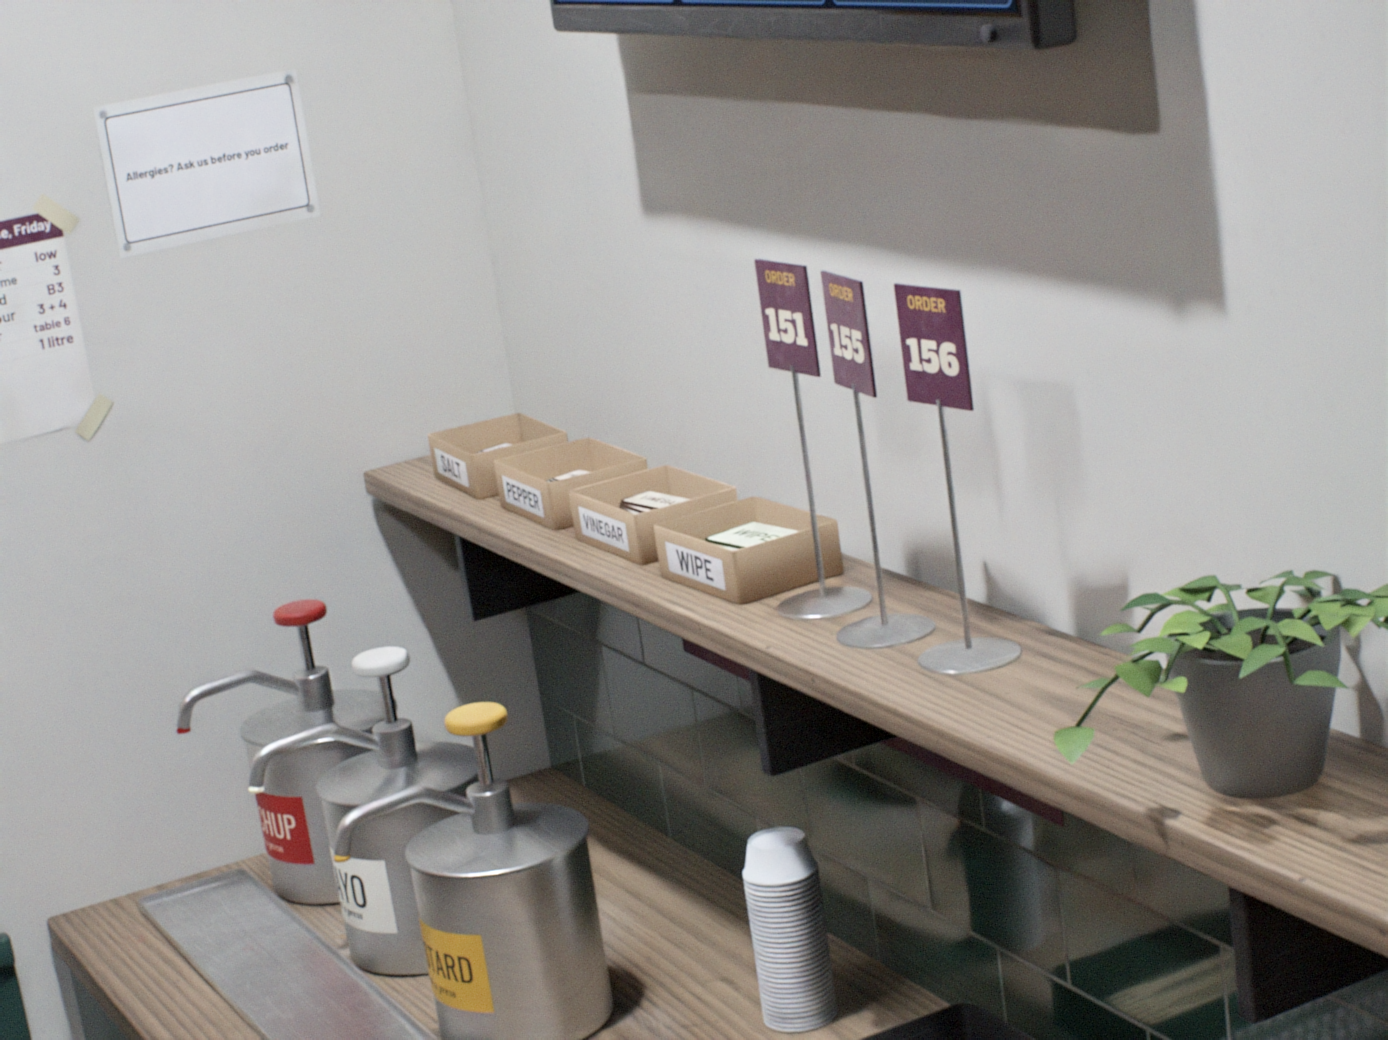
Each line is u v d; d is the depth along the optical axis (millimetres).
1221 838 1602
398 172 2799
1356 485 1692
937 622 2073
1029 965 2144
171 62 2672
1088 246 1890
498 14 2694
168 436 2734
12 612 2690
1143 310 1851
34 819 2735
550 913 2268
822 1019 2269
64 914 2745
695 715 2602
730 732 2540
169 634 2769
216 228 2720
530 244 2759
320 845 2656
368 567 2856
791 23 2005
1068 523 1997
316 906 2678
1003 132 1950
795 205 2249
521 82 2684
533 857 2258
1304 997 1653
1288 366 1725
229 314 2742
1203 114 1740
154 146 2677
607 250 2598
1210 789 1678
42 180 2633
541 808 2361
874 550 2048
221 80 2698
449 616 2908
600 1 2277
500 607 2697
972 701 1892
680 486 2457
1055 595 2036
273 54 2718
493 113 2764
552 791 2900
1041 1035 2153
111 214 2670
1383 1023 1748
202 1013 2466
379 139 2784
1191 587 1713
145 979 2558
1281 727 1627
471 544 2671
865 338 1978
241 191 2726
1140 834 1665
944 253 2061
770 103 2246
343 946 2573
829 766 2374
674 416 2553
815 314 2263
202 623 2783
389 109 2784
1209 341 1793
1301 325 1703
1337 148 1632
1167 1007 1977
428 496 2674
